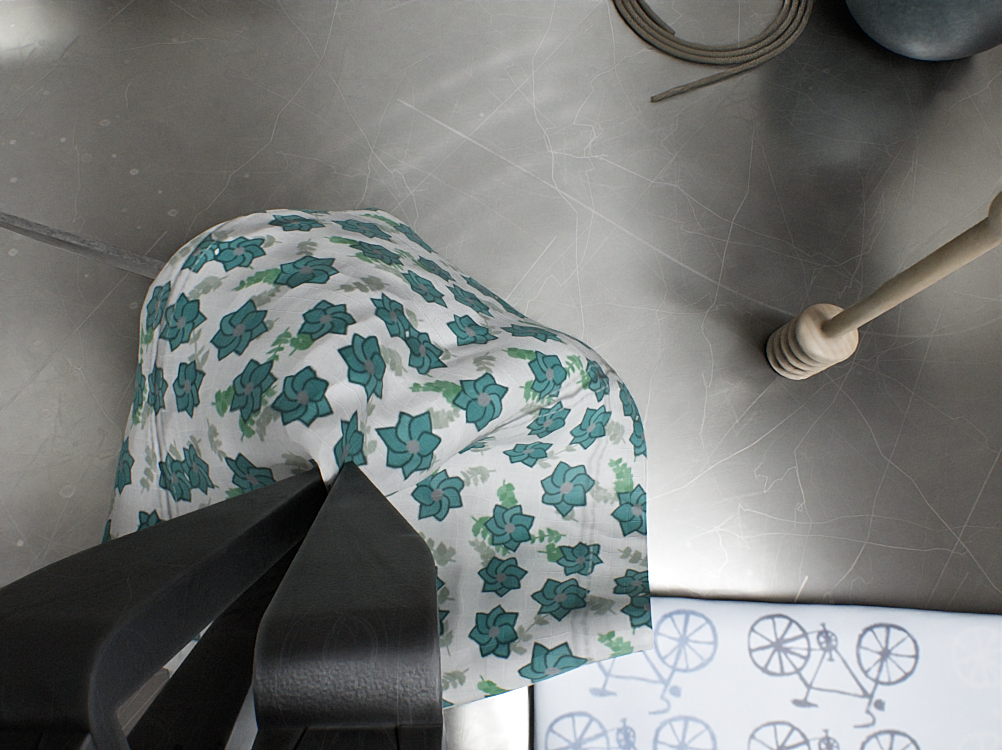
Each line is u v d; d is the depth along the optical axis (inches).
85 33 10.19
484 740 7.93
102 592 3.06
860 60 10.64
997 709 7.67
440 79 10.23
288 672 2.63
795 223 9.85
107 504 8.44
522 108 10.16
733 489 8.81
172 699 3.99
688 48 10.45
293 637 2.70
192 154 9.74
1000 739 7.61
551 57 10.42
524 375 7.27
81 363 8.89
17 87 9.90
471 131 10.03
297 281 6.89
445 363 7.10
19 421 8.66
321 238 7.72
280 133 9.89
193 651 4.24
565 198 9.80
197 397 6.54
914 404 9.22
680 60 10.50
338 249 7.51
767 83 10.46
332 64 10.22
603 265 9.56
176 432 6.93
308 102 10.04
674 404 9.08
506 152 9.96
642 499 8.62
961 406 9.24
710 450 8.94
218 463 6.47
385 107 10.07
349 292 6.69
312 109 10.01
